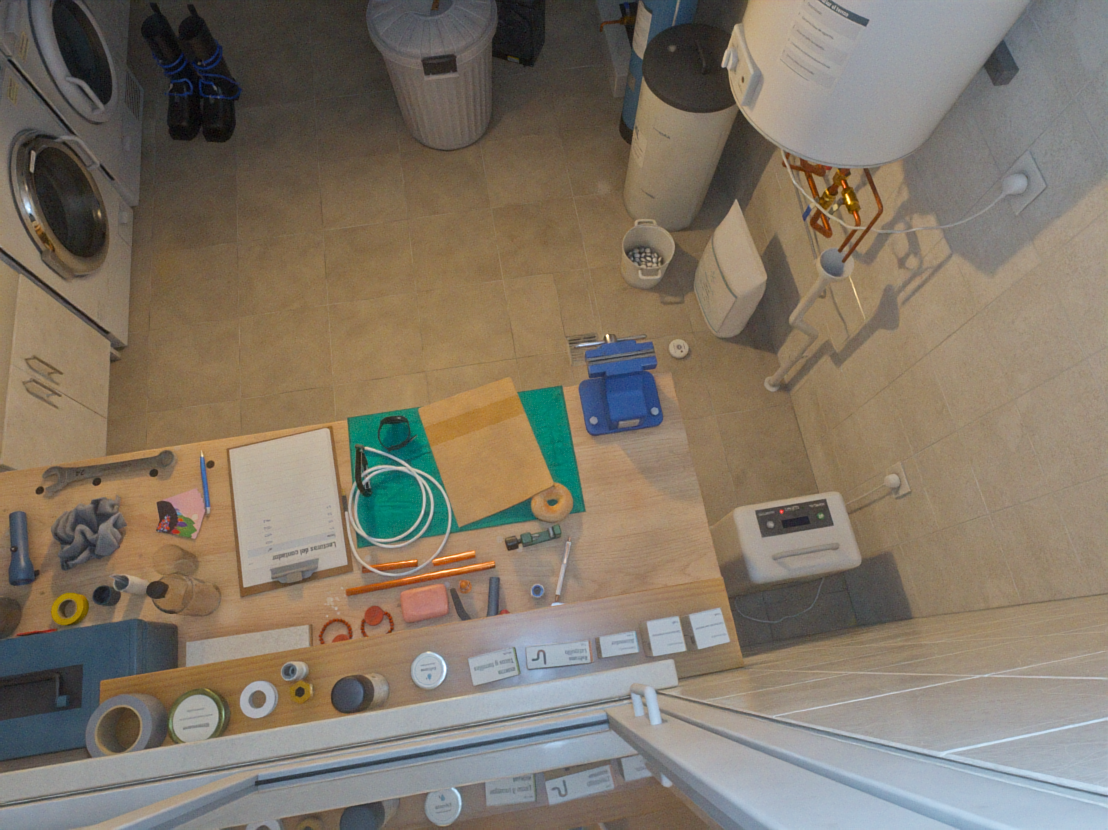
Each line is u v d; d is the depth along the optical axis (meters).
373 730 0.858
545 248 2.660
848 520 1.827
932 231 1.561
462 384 2.470
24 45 2.084
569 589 1.376
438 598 1.342
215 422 2.413
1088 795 0.193
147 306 2.561
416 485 1.442
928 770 0.255
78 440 2.125
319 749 0.852
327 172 2.768
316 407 2.435
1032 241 1.283
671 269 2.635
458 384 2.470
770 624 2.207
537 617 1.078
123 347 2.505
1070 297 1.216
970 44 1.084
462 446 1.466
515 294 2.592
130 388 2.452
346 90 2.909
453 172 2.774
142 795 0.803
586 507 1.431
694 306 2.583
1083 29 1.105
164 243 2.652
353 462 1.457
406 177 2.764
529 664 0.932
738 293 2.244
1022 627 0.821
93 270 2.266
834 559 1.789
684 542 1.409
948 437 1.617
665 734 0.509
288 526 1.407
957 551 1.647
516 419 1.488
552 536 1.386
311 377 2.473
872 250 1.811
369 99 2.894
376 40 2.335
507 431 1.478
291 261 2.630
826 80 1.184
